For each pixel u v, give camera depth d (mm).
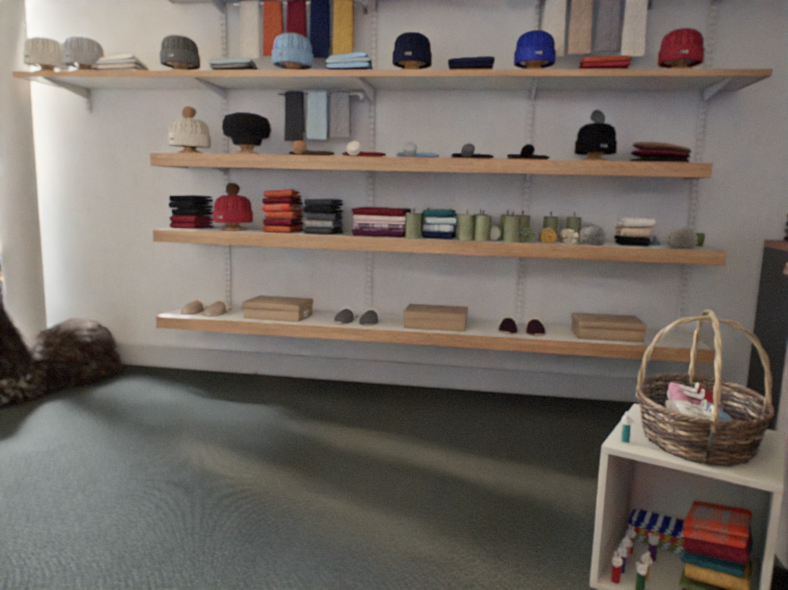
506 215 3225
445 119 3315
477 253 3003
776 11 2993
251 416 3010
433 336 3103
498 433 2880
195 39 3459
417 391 3461
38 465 2424
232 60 3088
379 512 2138
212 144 3539
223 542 1931
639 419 1901
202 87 3438
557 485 2375
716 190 3161
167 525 2019
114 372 3596
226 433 2792
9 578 1727
